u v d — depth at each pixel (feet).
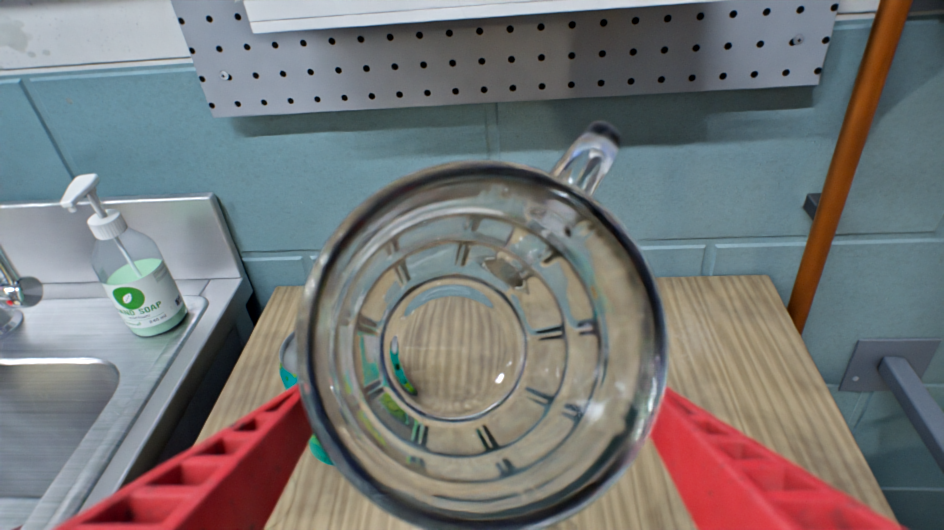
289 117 1.920
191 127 1.963
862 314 2.258
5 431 2.216
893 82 1.735
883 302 2.217
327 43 1.689
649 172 1.959
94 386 2.042
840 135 1.720
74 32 1.796
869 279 2.159
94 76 1.878
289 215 2.151
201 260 2.234
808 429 1.625
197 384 1.958
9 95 1.934
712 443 0.358
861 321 2.278
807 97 1.777
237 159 2.025
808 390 1.728
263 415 0.405
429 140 1.939
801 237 2.082
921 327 2.278
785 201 1.991
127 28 1.779
